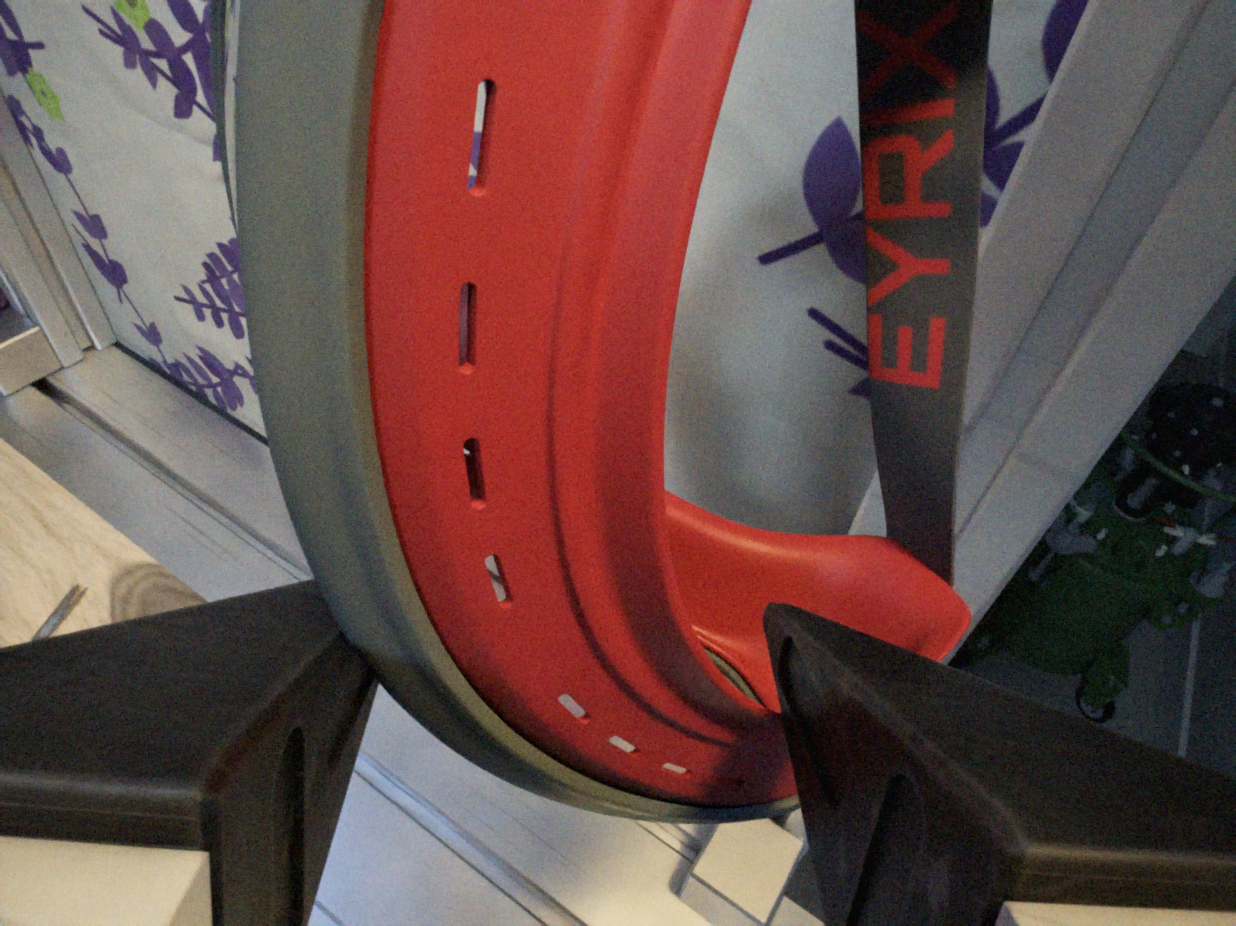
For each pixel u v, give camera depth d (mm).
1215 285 133
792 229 216
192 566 442
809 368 240
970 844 54
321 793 70
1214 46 122
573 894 342
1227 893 51
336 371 54
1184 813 55
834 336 228
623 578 74
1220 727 1195
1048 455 168
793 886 1161
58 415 513
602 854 355
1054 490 172
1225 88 124
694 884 322
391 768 374
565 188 53
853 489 258
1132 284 140
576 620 76
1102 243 147
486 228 52
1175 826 53
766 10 186
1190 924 50
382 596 67
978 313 159
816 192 206
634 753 95
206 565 443
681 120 53
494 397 59
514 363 58
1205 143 123
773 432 263
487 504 64
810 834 83
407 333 54
